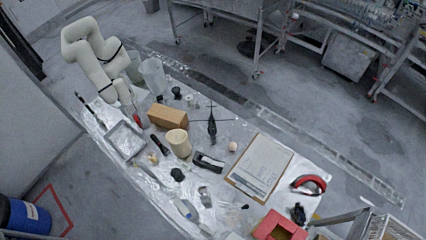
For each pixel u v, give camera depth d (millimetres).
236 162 931
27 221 1257
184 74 2575
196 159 897
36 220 1368
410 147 1694
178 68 2668
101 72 794
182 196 862
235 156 951
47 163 1776
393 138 1792
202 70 2589
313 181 837
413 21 1238
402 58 1462
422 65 1318
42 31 4141
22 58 2001
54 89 2745
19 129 1348
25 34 3773
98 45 828
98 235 1526
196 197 856
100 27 3783
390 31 1508
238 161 933
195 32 3160
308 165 888
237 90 2345
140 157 986
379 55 2378
